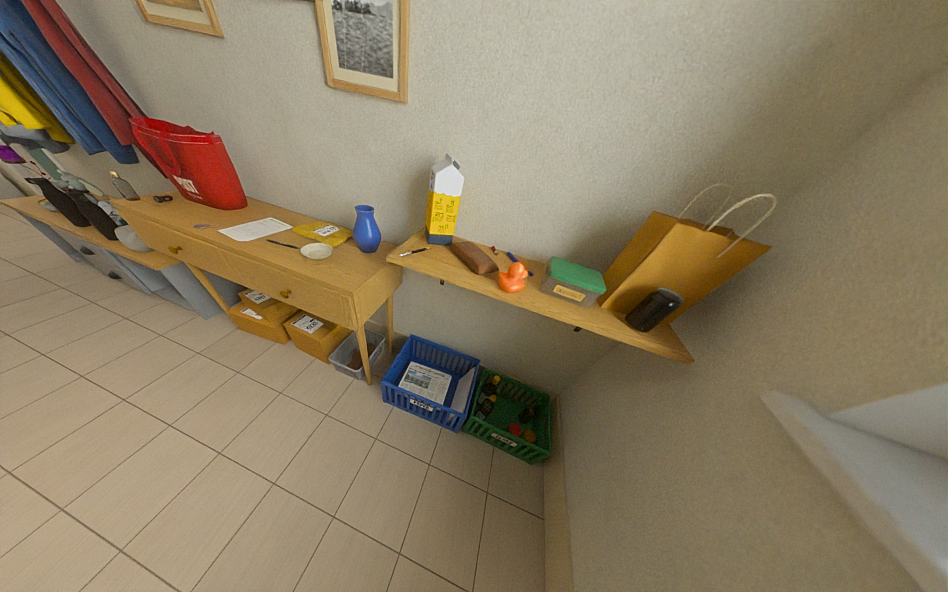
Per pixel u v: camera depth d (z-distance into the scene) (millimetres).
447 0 501
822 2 368
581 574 698
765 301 488
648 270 541
